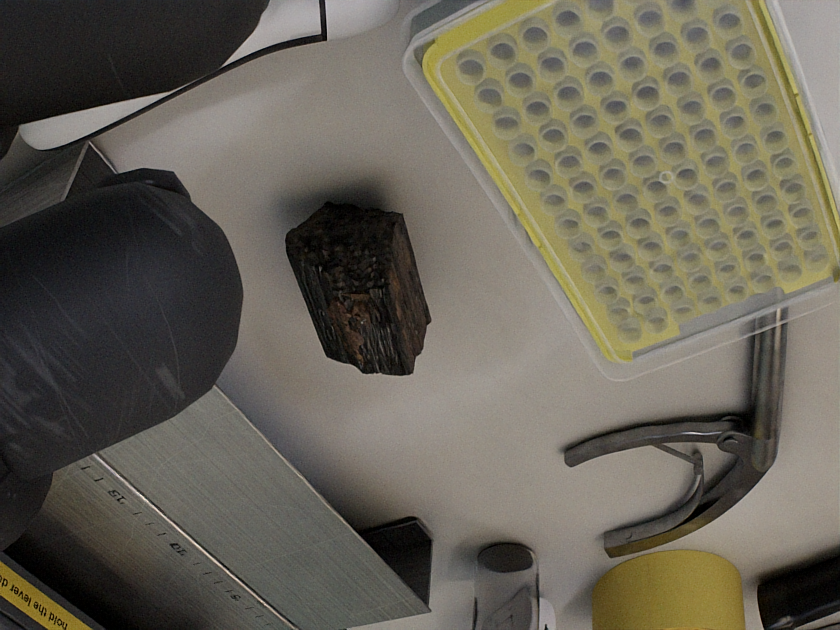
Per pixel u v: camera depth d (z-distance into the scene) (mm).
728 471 478
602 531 532
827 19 287
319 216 382
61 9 56
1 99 59
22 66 58
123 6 58
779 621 528
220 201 394
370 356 388
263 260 416
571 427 469
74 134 334
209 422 423
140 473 461
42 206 358
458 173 367
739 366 420
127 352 70
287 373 468
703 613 510
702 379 430
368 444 501
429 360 448
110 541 515
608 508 515
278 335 449
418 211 384
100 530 508
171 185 82
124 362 70
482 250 394
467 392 460
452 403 468
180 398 75
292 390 477
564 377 443
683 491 495
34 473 74
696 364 424
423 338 398
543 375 444
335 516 465
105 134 376
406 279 374
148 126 370
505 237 387
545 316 416
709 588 521
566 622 616
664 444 468
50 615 516
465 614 623
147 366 71
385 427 489
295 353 457
